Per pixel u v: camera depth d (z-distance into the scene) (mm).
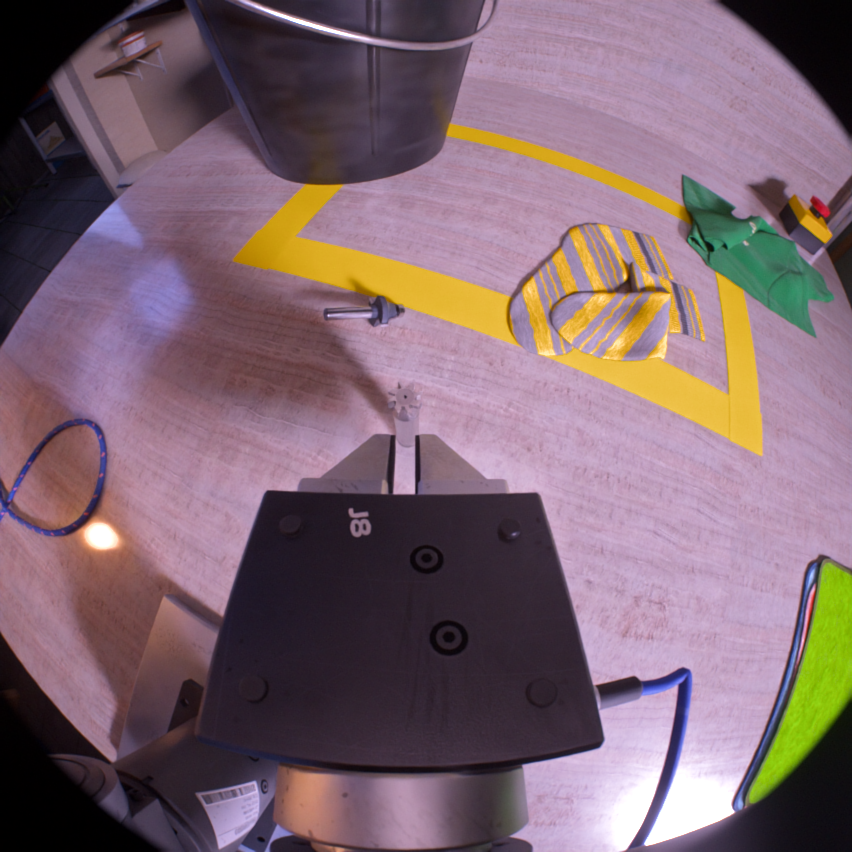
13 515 168
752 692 145
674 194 338
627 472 207
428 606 75
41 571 162
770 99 248
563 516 197
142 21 512
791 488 203
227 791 85
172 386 221
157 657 147
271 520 92
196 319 242
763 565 181
